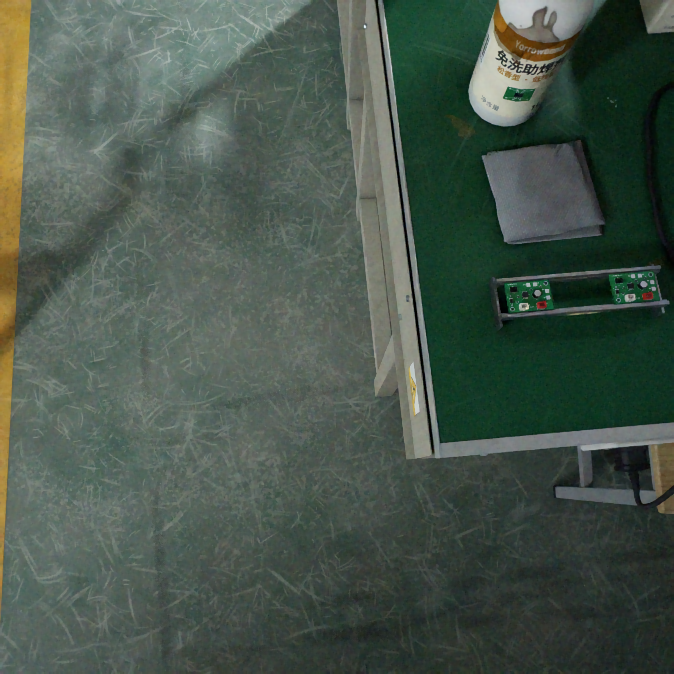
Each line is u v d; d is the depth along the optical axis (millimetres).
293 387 1333
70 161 1473
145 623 1211
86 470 1287
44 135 1491
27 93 1521
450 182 633
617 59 671
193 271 1402
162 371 1342
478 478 1284
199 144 1486
